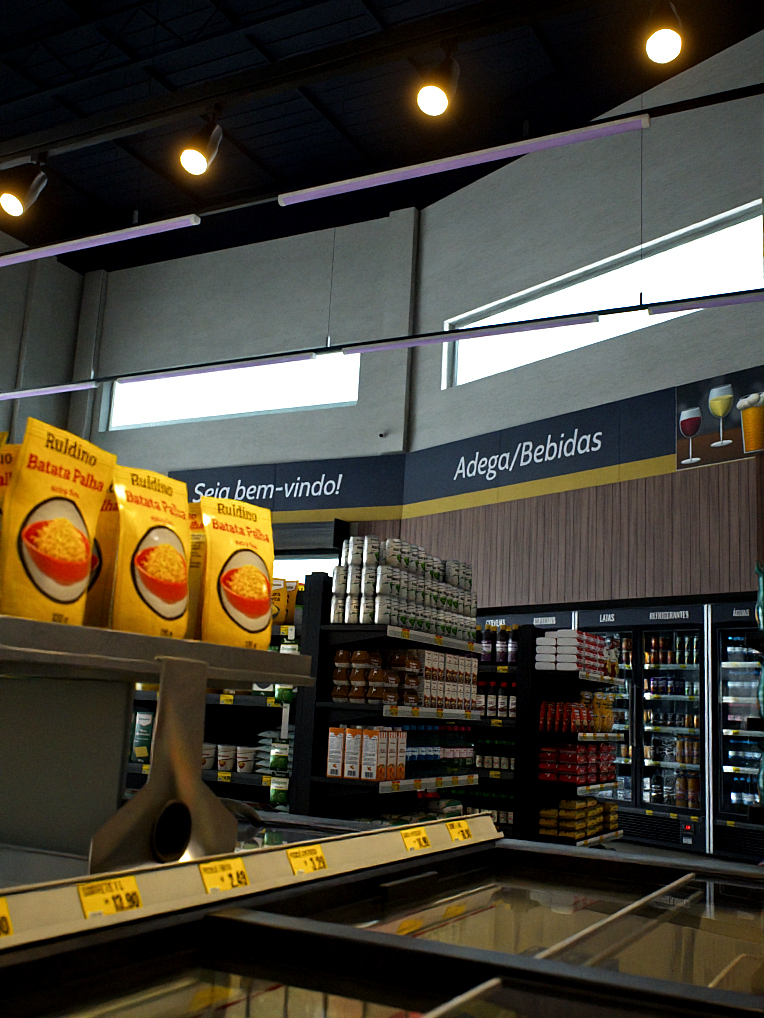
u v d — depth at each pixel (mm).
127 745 1320
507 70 11436
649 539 9263
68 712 1285
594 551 9744
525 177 11479
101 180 14373
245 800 4471
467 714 4719
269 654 1463
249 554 1495
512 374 11125
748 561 8442
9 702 1336
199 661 1323
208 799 1309
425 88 2474
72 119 12860
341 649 4371
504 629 6382
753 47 9314
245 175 14008
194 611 1497
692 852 8784
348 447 12756
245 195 14381
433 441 12001
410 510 12043
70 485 1188
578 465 10094
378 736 4015
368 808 4514
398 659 4264
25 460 1128
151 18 10883
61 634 1116
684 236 9766
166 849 1270
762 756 3373
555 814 5905
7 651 1039
